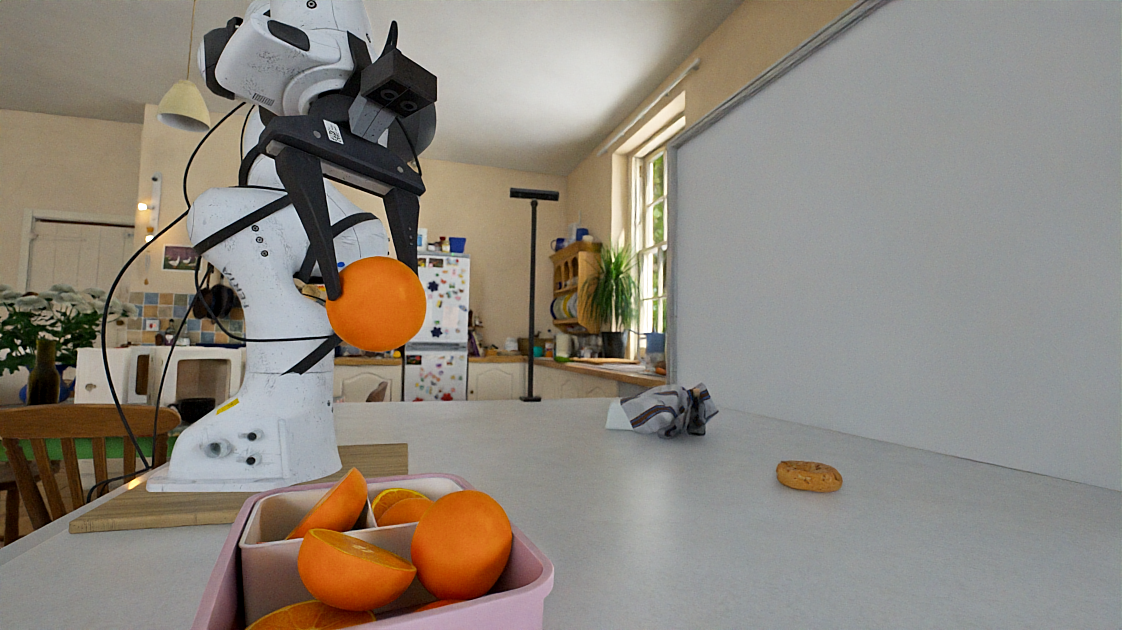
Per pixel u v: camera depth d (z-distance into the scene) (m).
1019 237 0.797
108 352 1.593
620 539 0.495
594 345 4.542
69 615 0.332
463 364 4.474
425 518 0.327
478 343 4.885
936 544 0.487
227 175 4.047
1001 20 0.828
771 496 0.642
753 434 1.085
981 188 0.855
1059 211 0.746
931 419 0.926
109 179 4.178
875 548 0.477
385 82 0.354
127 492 0.562
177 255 3.902
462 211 5.143
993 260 0.834
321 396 0.663
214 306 3.780
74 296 1.781
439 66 3.332
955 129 0.900
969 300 0.869
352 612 0.284
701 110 3.000
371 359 3.773
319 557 0.271
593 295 4.184
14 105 3.900
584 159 5.007
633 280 4.210
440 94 3.719
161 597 0.362
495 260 5.227
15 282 3.932
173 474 0.591
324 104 0.393
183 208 3.934
